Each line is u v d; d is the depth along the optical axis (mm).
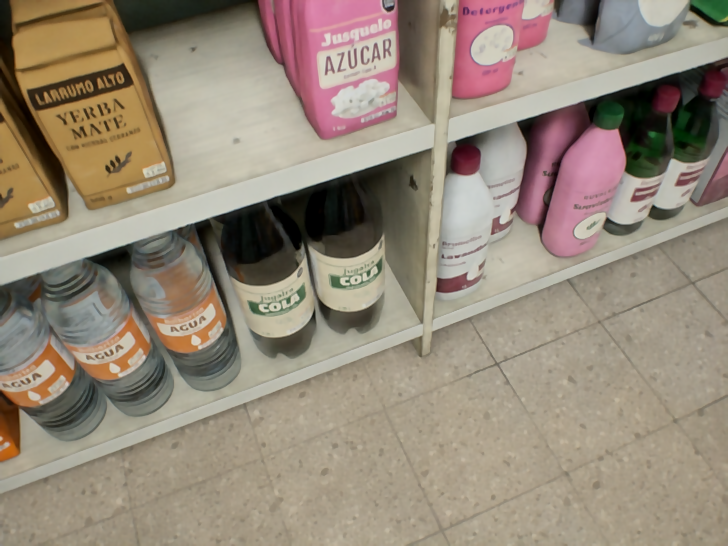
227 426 962
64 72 482
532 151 955
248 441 946
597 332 1039
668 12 681
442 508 872
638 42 702
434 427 948
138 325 766
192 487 905
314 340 936
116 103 513
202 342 790
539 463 906
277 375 901
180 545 854
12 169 517
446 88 615
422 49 607
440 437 938
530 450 919
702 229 1169
